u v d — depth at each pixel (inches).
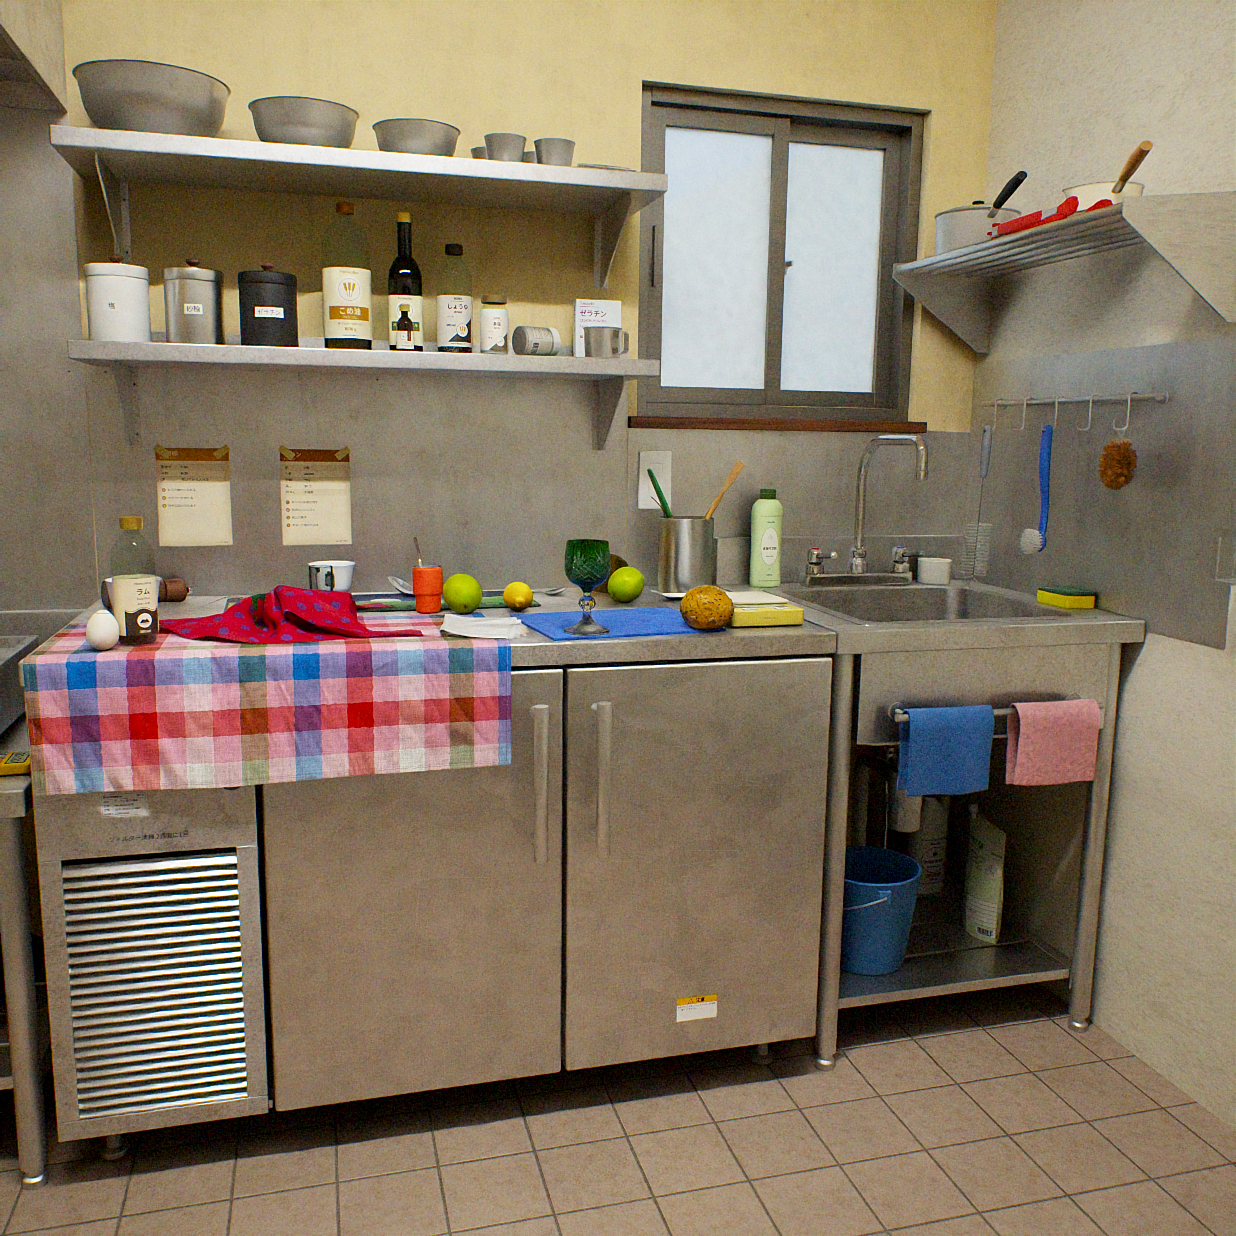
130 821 61.50
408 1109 72.83
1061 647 77.22
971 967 83.49
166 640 64.89
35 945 78.40
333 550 85.36
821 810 72.85
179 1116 64.87
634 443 90.35
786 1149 69.29
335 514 84.95
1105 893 83.11
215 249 79.90
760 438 93.18
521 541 89.15
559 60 84.14
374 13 80.22
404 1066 67.93
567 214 86.11
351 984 66.21
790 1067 78.34
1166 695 76.51
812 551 92.16
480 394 86.45
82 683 59.31
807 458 94.59
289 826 63.73
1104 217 67.96
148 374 79.96
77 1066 62.92
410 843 65.80
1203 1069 74.27
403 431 85.34
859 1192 65.42
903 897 80.65
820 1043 77.78
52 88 71.47
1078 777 76.29
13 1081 63.66
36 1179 64.69
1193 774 74.35
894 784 86.42
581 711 67.34
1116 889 81.94
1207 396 72.12
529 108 84.11
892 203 96.19
